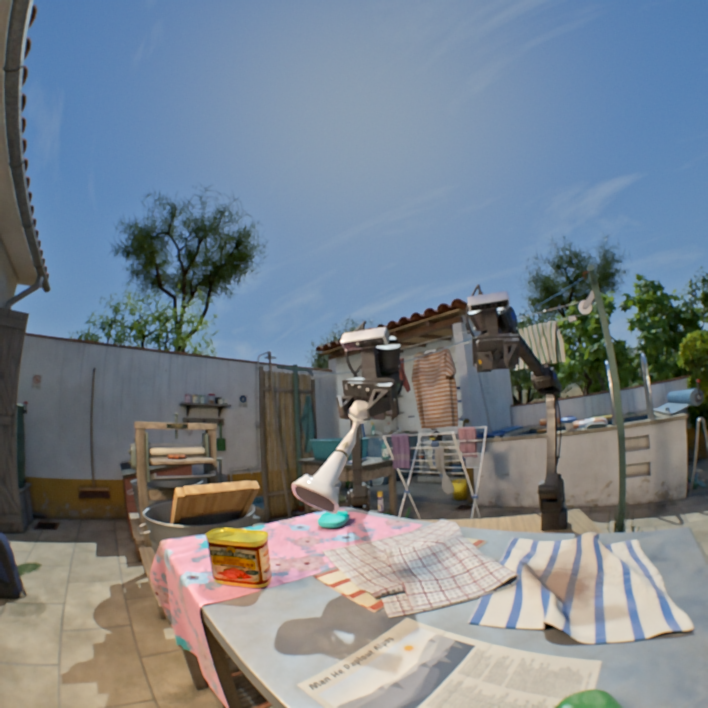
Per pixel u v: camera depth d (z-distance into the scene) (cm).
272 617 30.3
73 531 185.1
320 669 20.7
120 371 291.3
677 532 28.1
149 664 69.1
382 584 37.6
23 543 125.6
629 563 27.0
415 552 47.3
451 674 18.4
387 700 16.0
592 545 34.1
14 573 72.8
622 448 127.9
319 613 31.8
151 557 102.5
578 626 19.7
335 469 43.2
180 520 88.9
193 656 68.5
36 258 187.8
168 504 117.2
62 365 240.6
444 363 245.5
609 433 226.4
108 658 62.5
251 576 37.9
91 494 235.5
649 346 359.6
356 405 51.3
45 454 209.5
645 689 7.4
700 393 164.6
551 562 36.0
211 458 142.5
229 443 375.4
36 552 122.9
